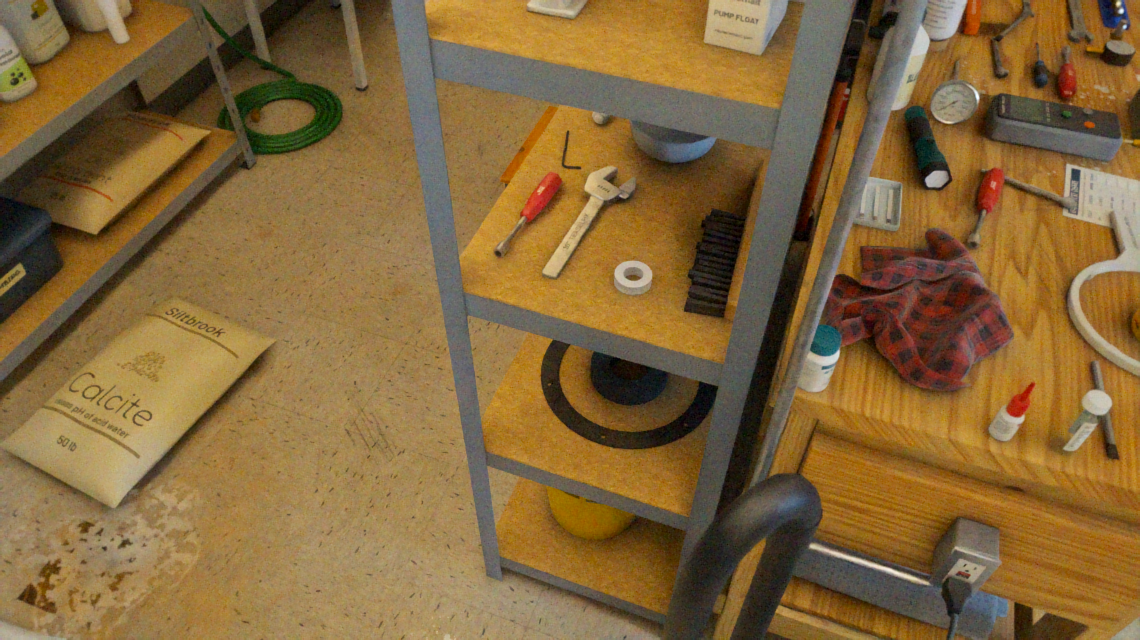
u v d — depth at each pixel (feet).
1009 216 4.172
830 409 3.403
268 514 6.307
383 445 6.727
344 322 7.619
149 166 8.088
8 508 6.333
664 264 3.837
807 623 4.997
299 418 6.901
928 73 5.056
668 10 2.912
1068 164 4.452
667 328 3.573
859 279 3.869
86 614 5.781
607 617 5.785
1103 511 3.406
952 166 4.442
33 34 7.030
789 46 2.753
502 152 9.345
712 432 3.799
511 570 6.014
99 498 6.182
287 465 6.597
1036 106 4.557
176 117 9.094
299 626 5.734
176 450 6.687
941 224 4.129
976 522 3.576
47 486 6.462
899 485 3.594
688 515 4.427
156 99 9.485
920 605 4.895
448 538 6.181
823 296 2.849
